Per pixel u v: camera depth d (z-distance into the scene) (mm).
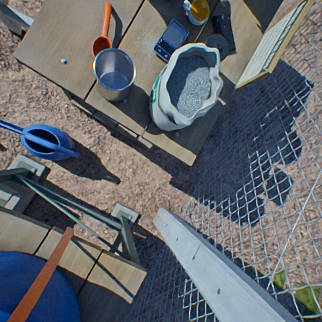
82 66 673
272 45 668
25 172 1182
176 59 547
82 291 688
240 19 799
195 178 1521
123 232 1093
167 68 564
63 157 1164
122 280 717
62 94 1305
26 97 1262
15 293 505
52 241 664
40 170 1258
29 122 1267
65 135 1162
